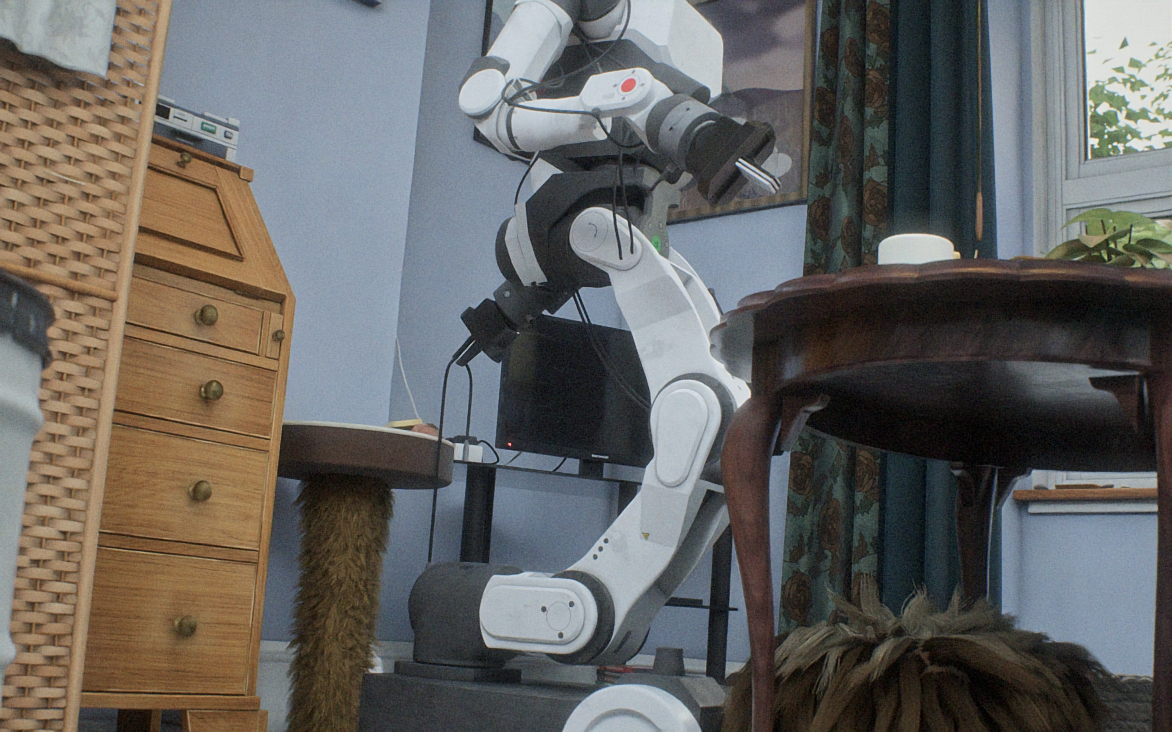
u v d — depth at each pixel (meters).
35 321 0.591
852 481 3.368
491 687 1.945
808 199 3.518
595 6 2.011
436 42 3.496
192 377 1.975
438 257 3.453
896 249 1.486
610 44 2.093
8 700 1.511
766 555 1.502
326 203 2.754
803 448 3.421
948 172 3.350
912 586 3.204
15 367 0.573
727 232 3.857
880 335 1.332
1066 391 1.703
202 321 1.969
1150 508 3.587
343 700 2.320
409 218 3.380
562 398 3.225
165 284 1.946
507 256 2.210
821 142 3.577
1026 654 1.598
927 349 1.296
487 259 3.599
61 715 1.565
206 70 2.534
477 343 2.418
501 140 1.923
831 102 3.616
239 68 2.597
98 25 1.617
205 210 2.122
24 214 1.565
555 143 1.892
